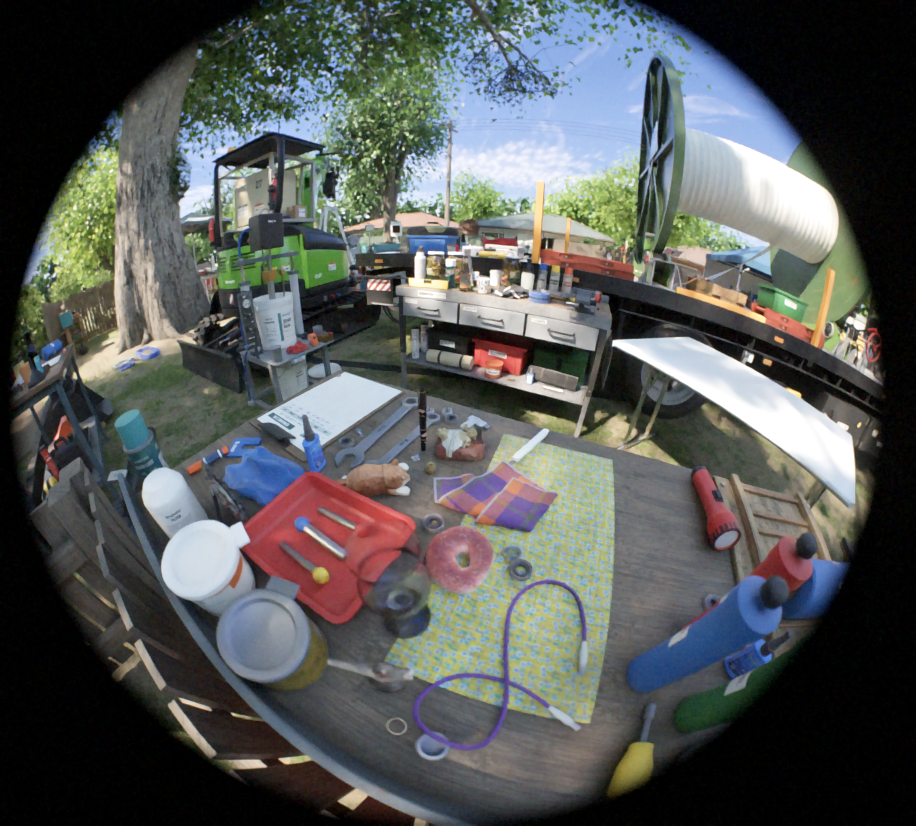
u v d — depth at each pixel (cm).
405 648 24.9
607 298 180.3
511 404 216.2
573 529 39.7
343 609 28.3
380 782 9.6
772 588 9.2
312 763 19.9
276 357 165.9
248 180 239.7
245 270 225.5
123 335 325.3
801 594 14.2
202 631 17.8
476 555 34.2
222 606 22.6
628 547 35.9
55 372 57.6
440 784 11.2
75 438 75.6
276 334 181.2
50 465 62.0
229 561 24.2
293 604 22.2
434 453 55.4
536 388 182.0
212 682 24.8
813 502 53.7
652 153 179.6
